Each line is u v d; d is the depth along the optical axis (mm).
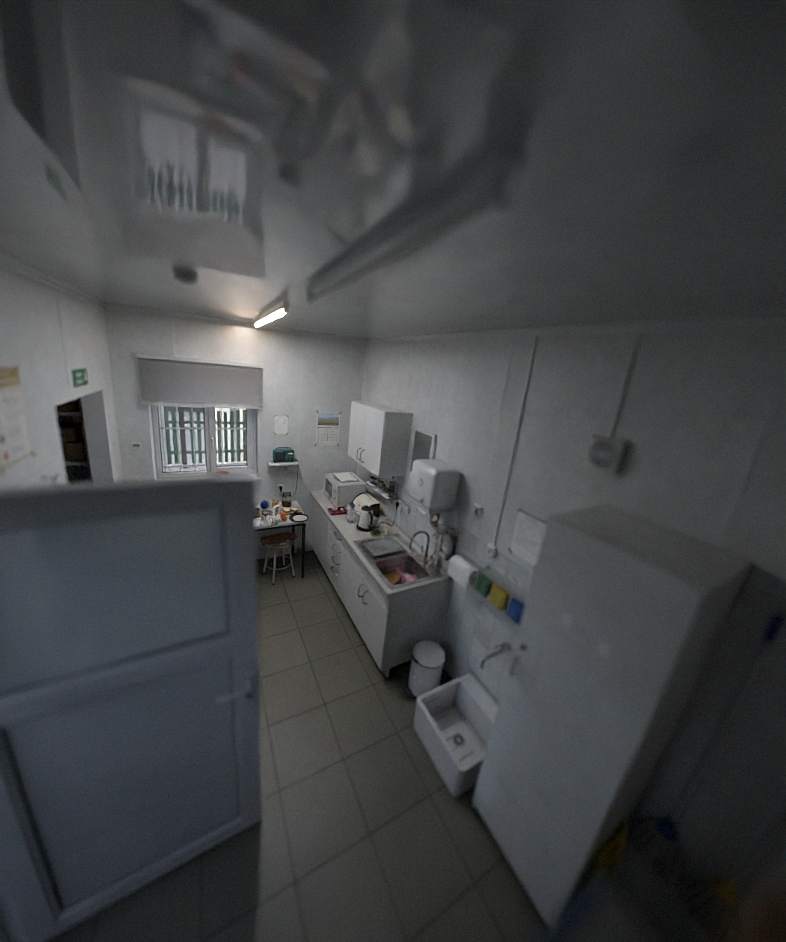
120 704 1179
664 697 1051
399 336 3106
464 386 2443
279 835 1666
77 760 1154
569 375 1721
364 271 957
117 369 2876
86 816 1229
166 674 1220
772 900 232
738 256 699
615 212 595
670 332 1325
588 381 1634
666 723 1214
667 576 1001
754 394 1119
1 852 1091
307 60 359
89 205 802
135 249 1140
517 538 2061
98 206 804
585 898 394
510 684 1572
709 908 1194
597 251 769
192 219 836
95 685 1101
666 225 615
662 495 1375
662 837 1334
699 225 600
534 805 1465
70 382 2013
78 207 820
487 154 483
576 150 452
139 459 3150
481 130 437
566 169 495
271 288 1577
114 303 2696
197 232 925
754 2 258
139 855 1400
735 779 1190
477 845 1707
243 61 368
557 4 279
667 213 576
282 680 2519
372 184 598
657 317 1294
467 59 339
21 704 1004
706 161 440
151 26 335
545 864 1420
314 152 522
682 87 339
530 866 1493
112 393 2893
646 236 668
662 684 1018
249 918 1395
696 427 1266
